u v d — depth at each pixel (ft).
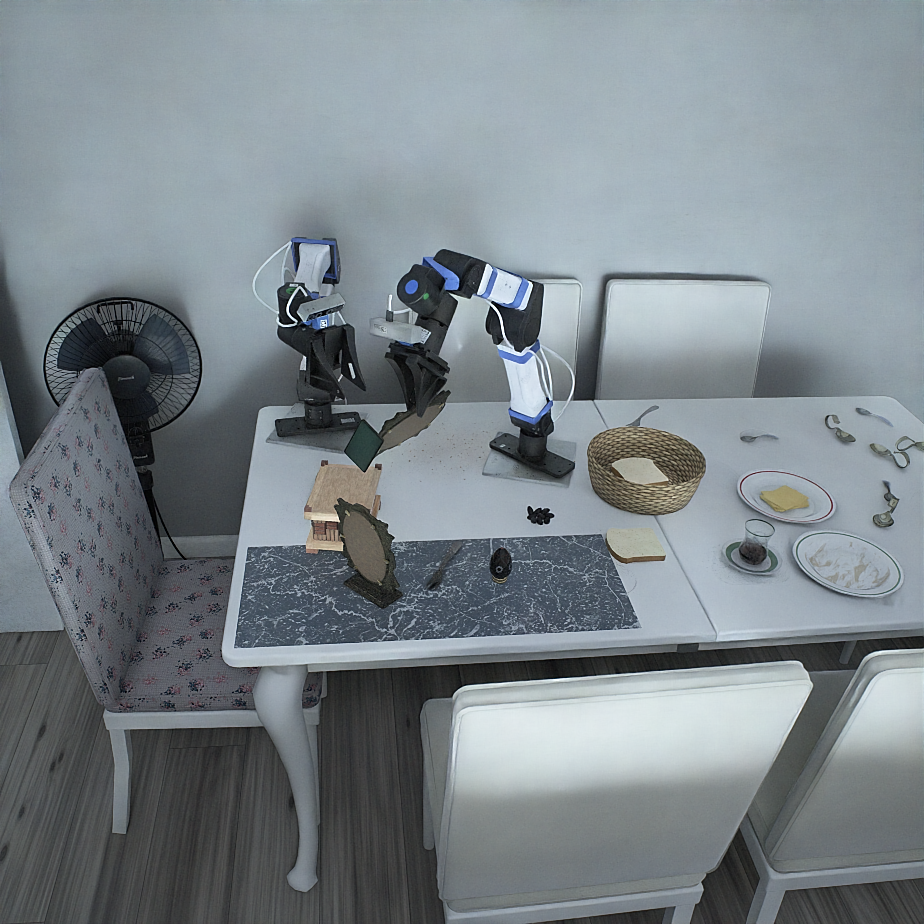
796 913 6.091
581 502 6.028
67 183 7.190
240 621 4.854
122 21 6.605
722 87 7.395
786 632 5.007
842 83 7.485
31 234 7.373
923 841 4.832
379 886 6.167
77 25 6.580
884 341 8.928
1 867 6.128
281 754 5.371
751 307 8.104
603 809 4.087
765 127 7.619
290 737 5.196
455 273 4.751
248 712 5.821
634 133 7.522
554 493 6.111
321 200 7.521
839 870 4.959
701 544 5.664
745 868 6.391
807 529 5.857
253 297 7.910
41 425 8.329
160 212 7.410
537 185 7.669
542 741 3.675
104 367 6.696
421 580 5.229
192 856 6.297
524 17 6.930
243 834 6.476
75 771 6.880
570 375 8.209
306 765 5.486
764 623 5.024
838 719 4.089
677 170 7.738
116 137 7.047
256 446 6.489
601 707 3.601
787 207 8.038
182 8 6.609
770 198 7.973
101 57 6.720
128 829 6.459
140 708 5.691
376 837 6.509
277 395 8.458
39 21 6.531
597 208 7.841
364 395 8.569
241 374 8.297
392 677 7.929
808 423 7.171
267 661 4.656
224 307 7.927
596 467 5.929
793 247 8.258
